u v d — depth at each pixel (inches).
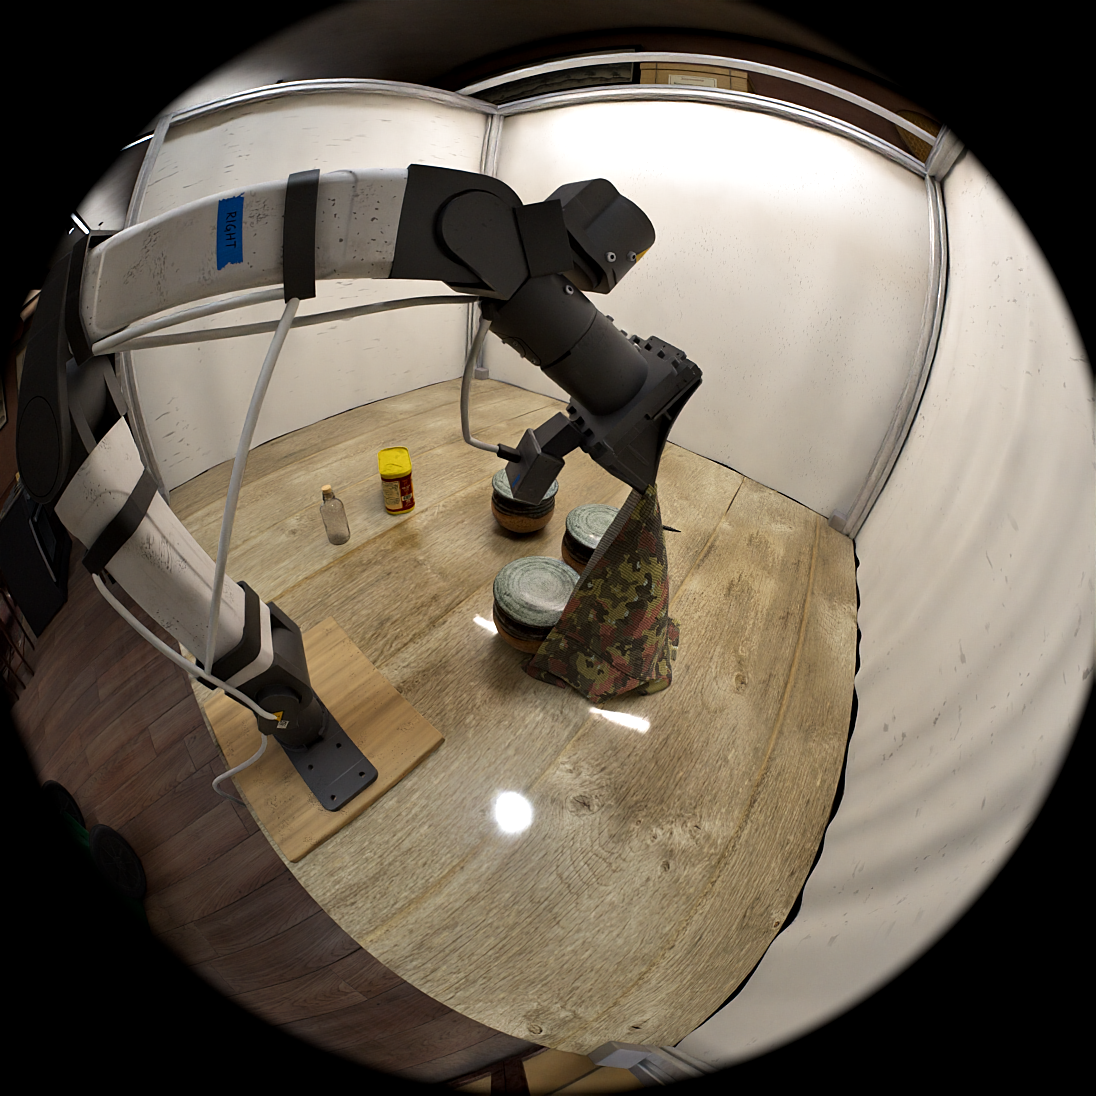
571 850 10.44
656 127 20.90
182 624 6.22
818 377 26.44
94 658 27.32
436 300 7.44
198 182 9.54
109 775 14.14
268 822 8.40
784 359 27.89
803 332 25.37
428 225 4.82
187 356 20.44
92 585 38.09
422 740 12.92
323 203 3.73
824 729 14.27
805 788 11.85
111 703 24.17
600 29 16.53
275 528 22.14
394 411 39.21
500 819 11.24
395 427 35.82
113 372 3.60
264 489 25.55
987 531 8.12
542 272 6.10
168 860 11.54
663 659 16.90
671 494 30.63
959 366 12.01
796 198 18.57
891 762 9.11
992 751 2.96
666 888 9.04
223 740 10.32
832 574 24.43
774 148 16.09
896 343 19.73
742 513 29.72
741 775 12.83
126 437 4.40
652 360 9.33
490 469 30.64
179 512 21.82
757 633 19.50
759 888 8.33
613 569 14.14
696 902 8.36
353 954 14.99
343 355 35.19
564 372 8.68
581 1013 4.17
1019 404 5.09
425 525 24.23
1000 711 3.56
